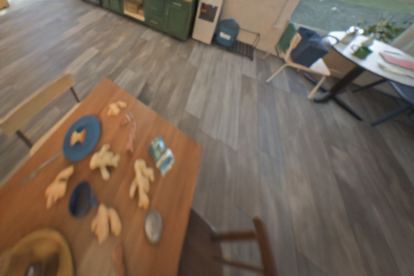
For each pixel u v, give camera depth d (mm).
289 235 958
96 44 2374
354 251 916
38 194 642
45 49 2259
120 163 730
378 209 1054
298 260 887
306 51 1516
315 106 1643
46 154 751
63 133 826
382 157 1293
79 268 509
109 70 1972
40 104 980
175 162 738
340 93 1749
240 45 2363
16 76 1865
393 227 993
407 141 1394
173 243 552
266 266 458
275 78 1929
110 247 542
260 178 1169
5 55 2143
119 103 942
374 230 981
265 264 463
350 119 1541
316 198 1090
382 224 1002
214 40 2456
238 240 578
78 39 2463
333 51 1874
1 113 1511
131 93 1717
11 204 618
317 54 1480
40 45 2327
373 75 1769
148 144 794
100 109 935
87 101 974
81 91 1723
